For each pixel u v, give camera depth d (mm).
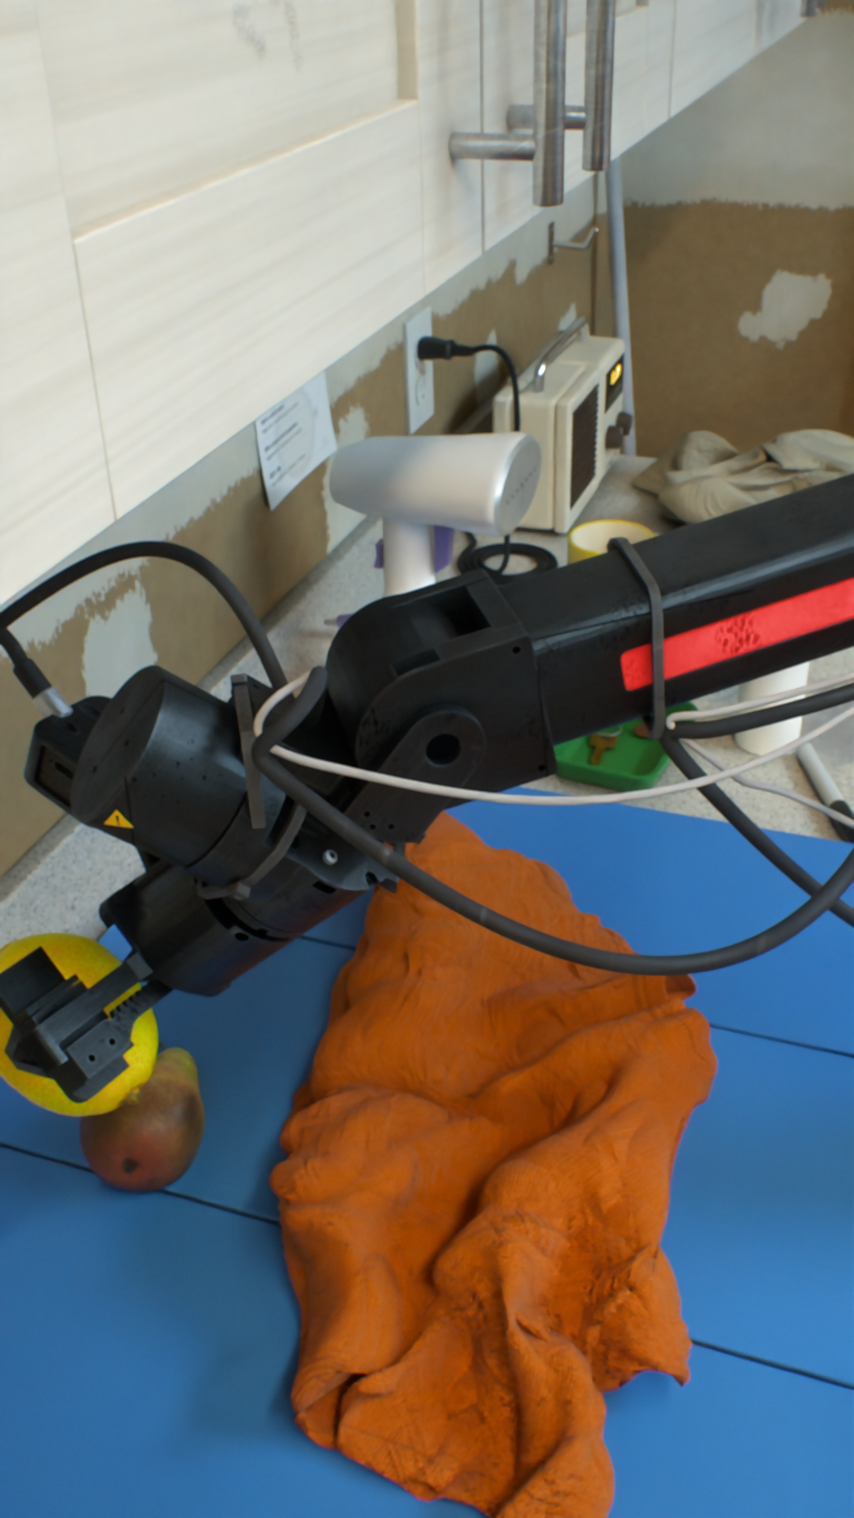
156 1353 719
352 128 463
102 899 1008
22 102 305
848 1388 704
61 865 950
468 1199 743
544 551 1557
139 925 579
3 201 304
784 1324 722
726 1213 782
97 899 1002
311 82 447
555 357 1661
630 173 2148
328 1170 715
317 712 520
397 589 1161
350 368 1319
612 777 1151
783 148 2058
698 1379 697
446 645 498
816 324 2165
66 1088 559
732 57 1073
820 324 2163
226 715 510
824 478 1491
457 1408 677
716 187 2116
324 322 466
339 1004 861
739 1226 774
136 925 580
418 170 522
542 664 504
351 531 1383
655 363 2281
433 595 532
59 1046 555
